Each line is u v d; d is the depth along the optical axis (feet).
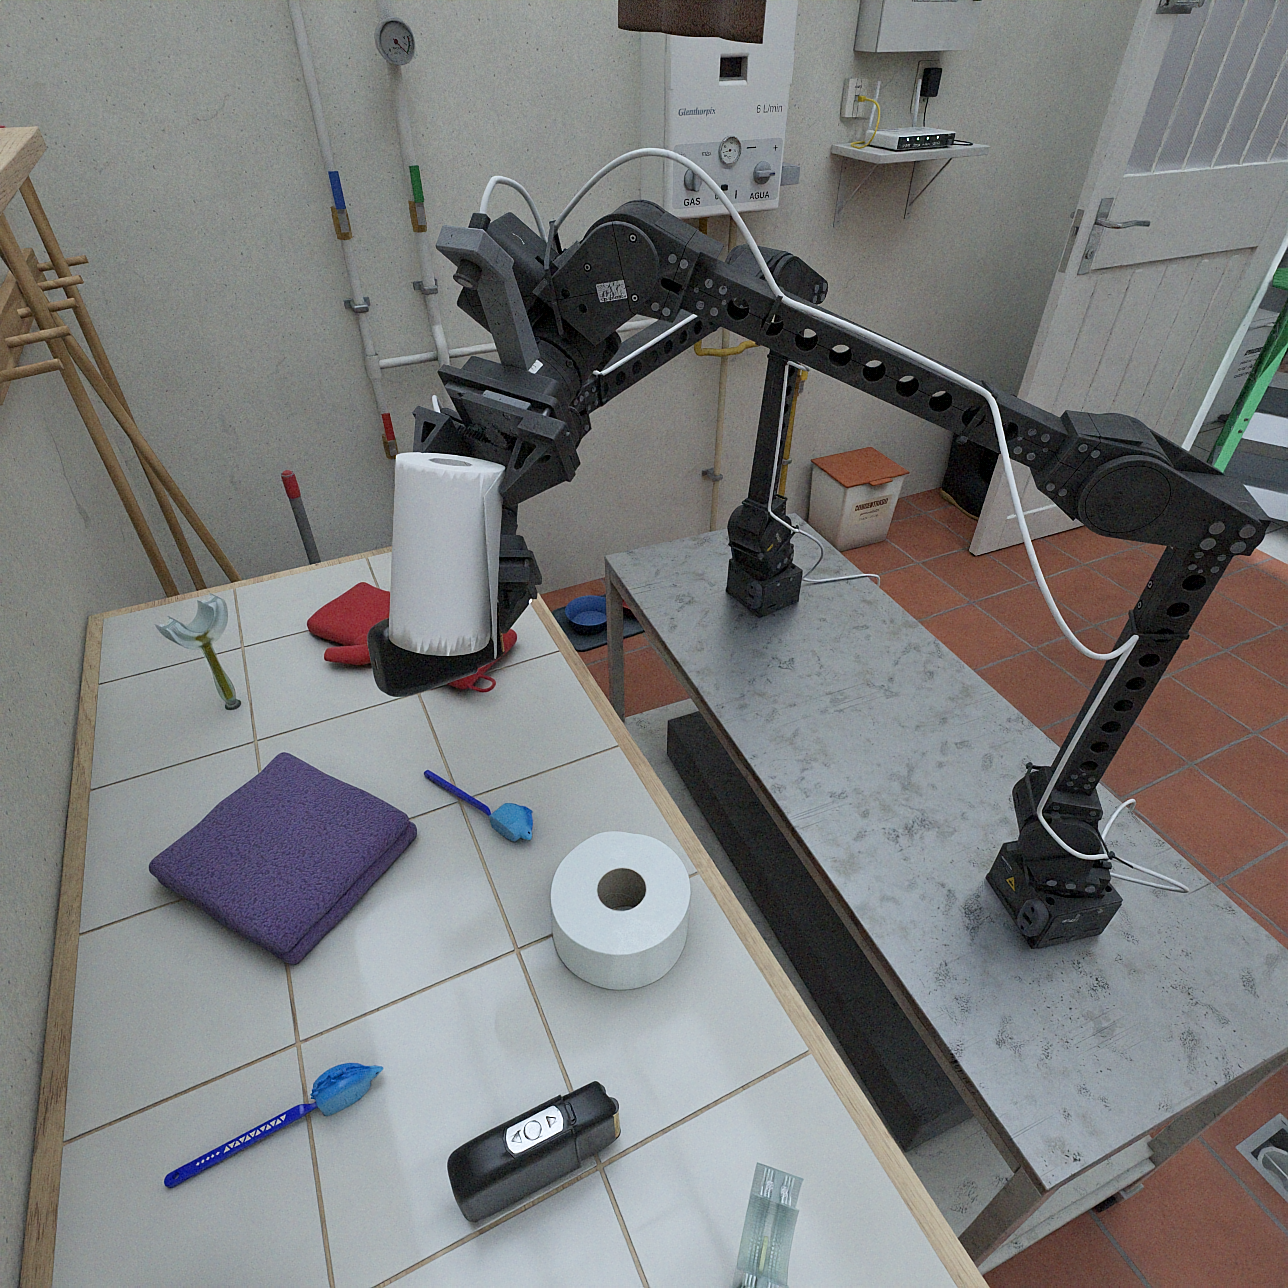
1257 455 9.551
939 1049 2.641
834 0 6.083
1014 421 1.862
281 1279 1.825
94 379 4.489
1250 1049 2.580
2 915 2.265
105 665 3.500
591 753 3.100
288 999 2.335
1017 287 8.625
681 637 4.238
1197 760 6.414
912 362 1.833
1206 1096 2.473
